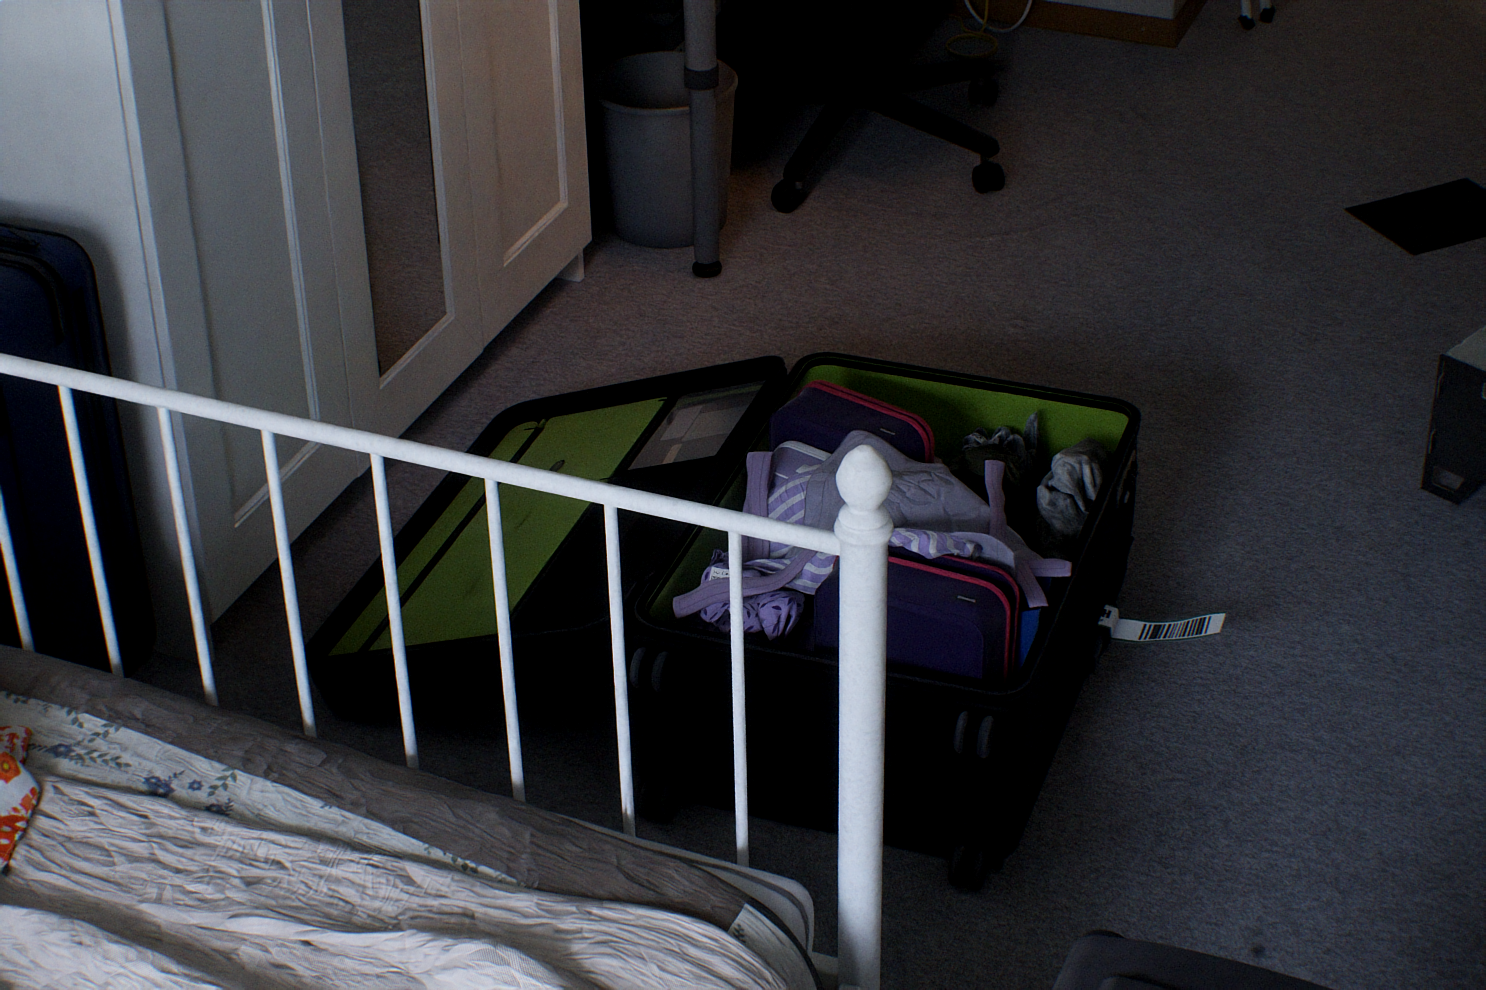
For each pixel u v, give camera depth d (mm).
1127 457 3269
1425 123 4718
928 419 3473
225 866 2081
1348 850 2986
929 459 3241
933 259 4280
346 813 2152
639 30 4632
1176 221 4384
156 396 2188
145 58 2910
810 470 3163
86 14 2866
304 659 2293
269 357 3328
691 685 2985
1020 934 2884
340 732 3231
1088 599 3148
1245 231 4348
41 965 1968
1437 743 3151
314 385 3441
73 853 2099
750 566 3097
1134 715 3221
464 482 3591
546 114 3966
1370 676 3274
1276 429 3796
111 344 3121
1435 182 4503
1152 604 3424
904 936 2888
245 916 2007
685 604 3035
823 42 4961
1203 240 4321
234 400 3267
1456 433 3560
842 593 1984
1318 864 2967
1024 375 3948
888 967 2845
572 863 2095
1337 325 4063
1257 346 4010
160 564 3291
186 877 2067
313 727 2335
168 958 1942
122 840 2113
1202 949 2852
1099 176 4539
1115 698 3252
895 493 3073
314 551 3582
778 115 4787
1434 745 3148
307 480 3472
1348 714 3208
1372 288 4167
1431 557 3500
